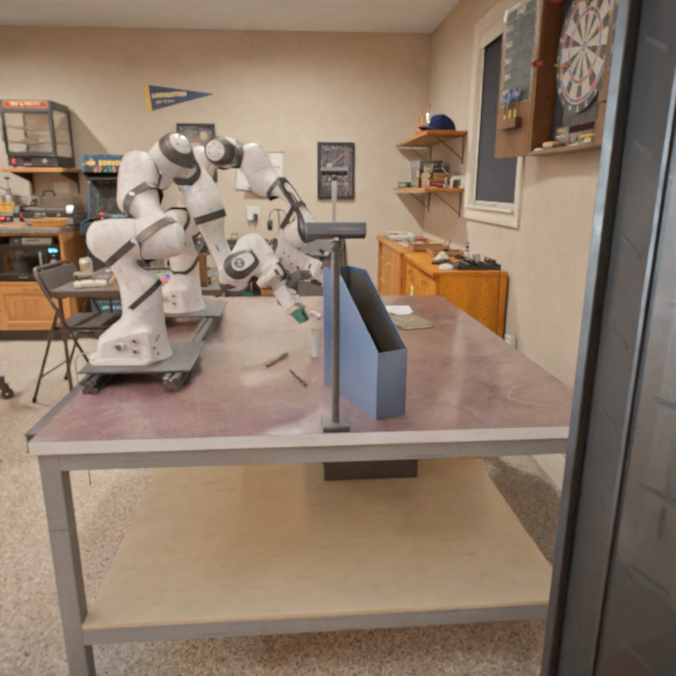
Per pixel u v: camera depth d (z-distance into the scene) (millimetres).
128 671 1481
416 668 1494
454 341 1980
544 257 2549
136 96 4698
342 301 1389
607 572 728
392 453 1272
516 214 2831
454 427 1271
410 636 1600
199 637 1357
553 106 2409
